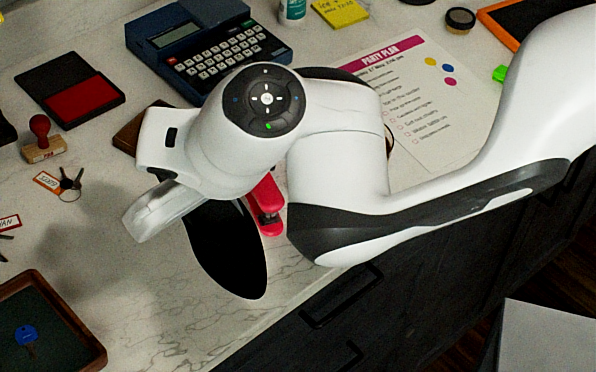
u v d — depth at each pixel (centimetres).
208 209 104.9
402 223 77.4
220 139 77.7
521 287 237.0
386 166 83.2
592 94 70.4
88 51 147.0
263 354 130.5
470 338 224.9
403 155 137.5
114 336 111.8
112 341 111.3
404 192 77.9
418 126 141.9
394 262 146.4
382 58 152.3
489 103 147.0
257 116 75.4
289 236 81.9
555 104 71.5
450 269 171.4
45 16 141.6
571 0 166.0
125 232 122.8
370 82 147.9
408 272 154.7
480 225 170.9
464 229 162.2
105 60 145.9
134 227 94.0
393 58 152.6
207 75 140.1
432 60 153.1
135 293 116.3
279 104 76.0
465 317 206.8
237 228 104.8
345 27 157.3
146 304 115.3
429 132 141.2
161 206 91.4
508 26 159.0
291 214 81.5
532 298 234.9
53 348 109.0
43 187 126.8
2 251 118.9
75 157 131.2
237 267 100.9
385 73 149.8
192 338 112.6
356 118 81.5
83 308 114.1
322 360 153.6
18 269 117.2
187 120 88.4
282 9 153.4
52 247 120.0
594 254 246.9
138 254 120.5
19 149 131.3
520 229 190.0
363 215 78.4
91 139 133.9
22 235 120.9
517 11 162.2
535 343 132.7
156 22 145.7
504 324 134.5
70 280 116.8
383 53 153.2
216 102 76.9
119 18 153.4
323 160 80.2
